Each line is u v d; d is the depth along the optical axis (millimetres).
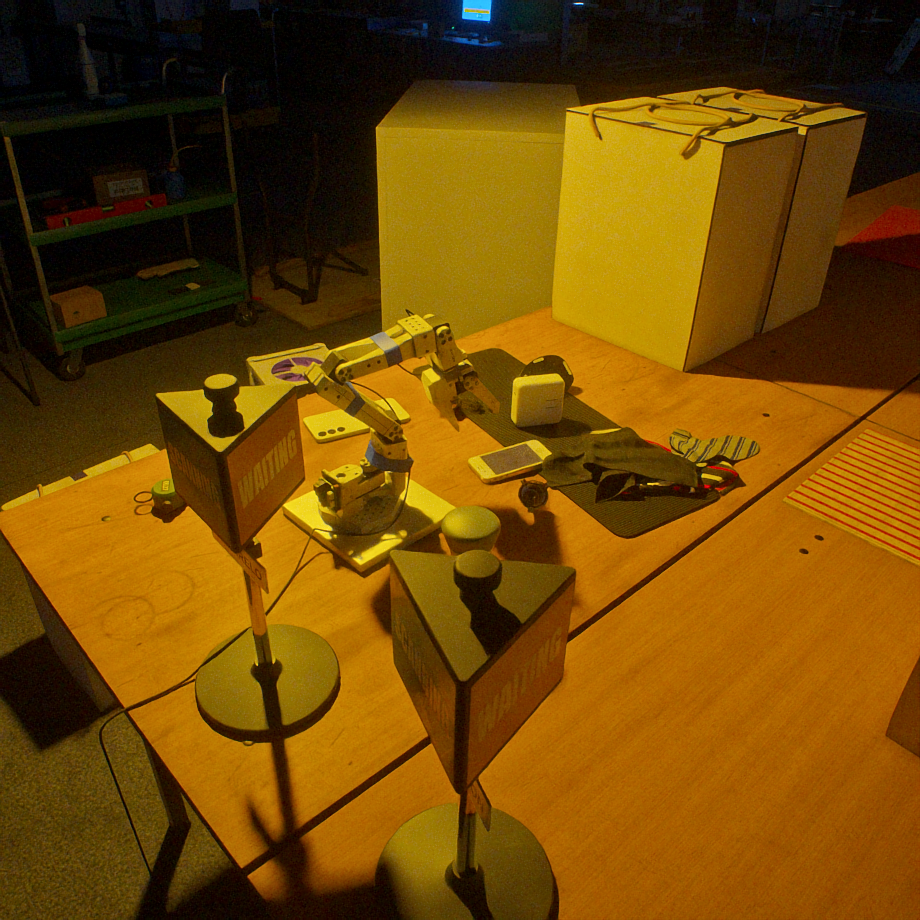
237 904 1383
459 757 486
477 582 482
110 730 1682
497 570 489
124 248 4216
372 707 856
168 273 3298
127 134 6612
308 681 868
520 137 2325
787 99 1647
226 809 751
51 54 8521
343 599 994
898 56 10742
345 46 8417
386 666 905
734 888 695
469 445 1295
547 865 702
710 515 1152
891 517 1150
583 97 3940
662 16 8008
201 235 4407
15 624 1930
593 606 992
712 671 907
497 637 478
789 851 724
